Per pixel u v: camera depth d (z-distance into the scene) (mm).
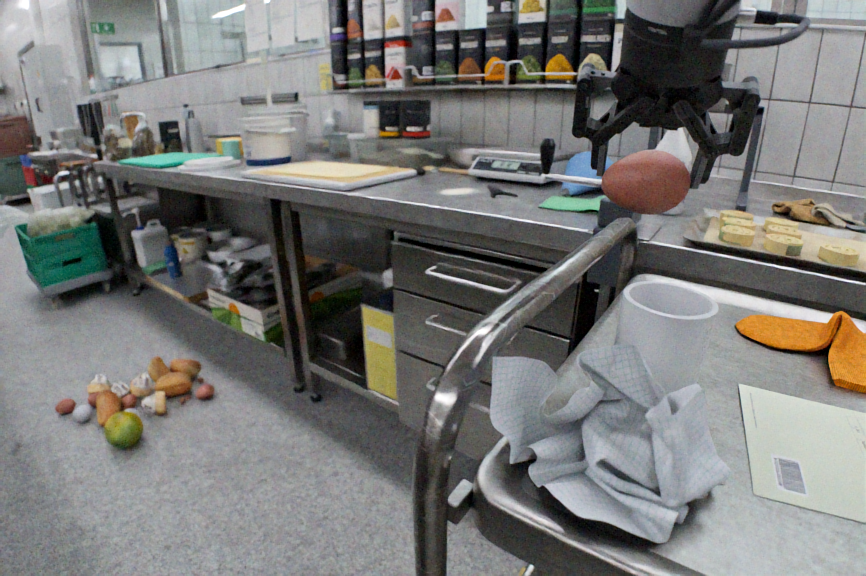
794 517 263
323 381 1882
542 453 293
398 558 1126
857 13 2830
